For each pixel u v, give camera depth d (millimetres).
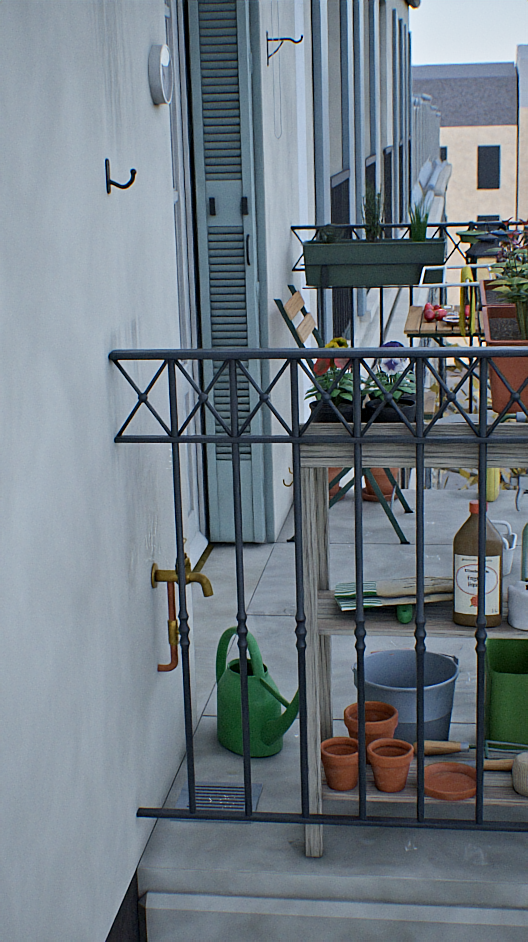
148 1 2759
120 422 2549
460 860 2684
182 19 4254
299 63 5334
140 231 2700
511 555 4280
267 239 4476
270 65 4525
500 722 2923
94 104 2357
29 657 2015
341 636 3848
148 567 2785
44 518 2085
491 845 2735
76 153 2248
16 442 1951
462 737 3208
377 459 2491
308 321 4755
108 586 2468
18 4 1950
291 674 3598
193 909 2672
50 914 2126
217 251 4421
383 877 2636
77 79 2252
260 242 4454
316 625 2590
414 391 2513
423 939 2621
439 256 4858
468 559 2573
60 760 2175
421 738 2576
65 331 2191
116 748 2532
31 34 2010
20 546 1971
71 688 2235
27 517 2003
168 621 2842
